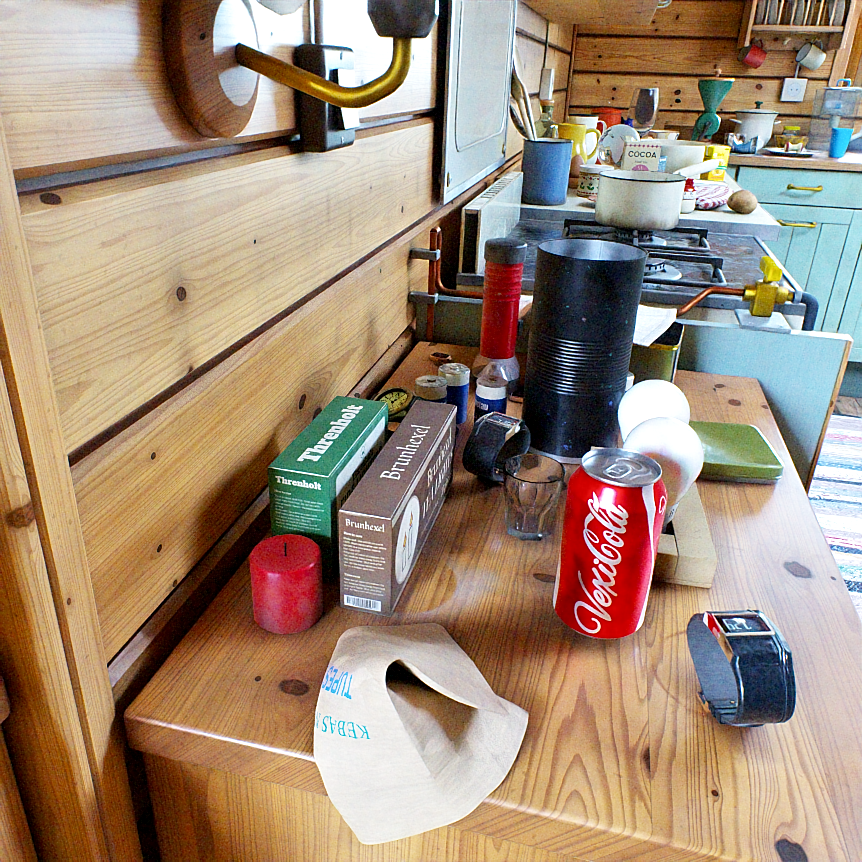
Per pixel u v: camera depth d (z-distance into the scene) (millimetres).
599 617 492
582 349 690
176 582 518
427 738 381
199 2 424
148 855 531
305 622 507
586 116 2242
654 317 973
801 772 418
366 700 383
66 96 356
